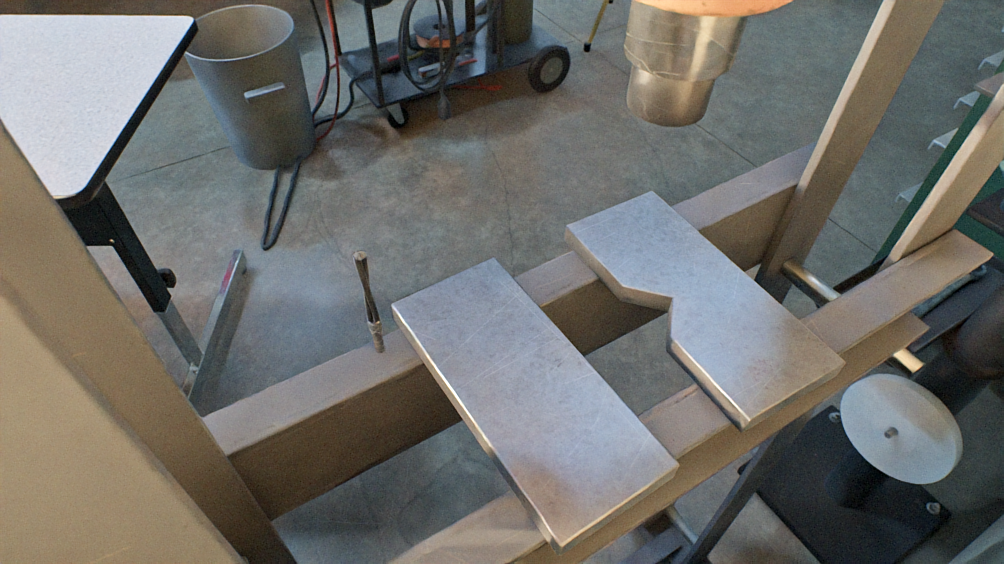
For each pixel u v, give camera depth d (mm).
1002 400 1591
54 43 1199
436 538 409
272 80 1922
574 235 570
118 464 218
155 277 1342
